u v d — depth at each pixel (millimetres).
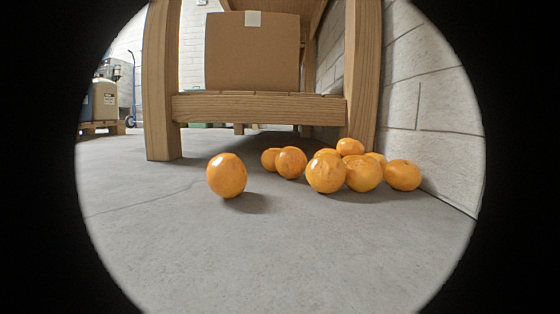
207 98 439
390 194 272
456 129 222
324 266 129
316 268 127
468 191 199
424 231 170
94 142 823
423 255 135
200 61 2646
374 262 132
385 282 112
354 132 432
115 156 488
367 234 170
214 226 177
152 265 119
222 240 156
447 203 234
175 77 450
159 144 438
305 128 1355
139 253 128
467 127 201
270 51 528
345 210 219
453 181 227
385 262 131
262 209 217
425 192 280
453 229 167
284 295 105
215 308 93
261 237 163
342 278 118
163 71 400
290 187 293
